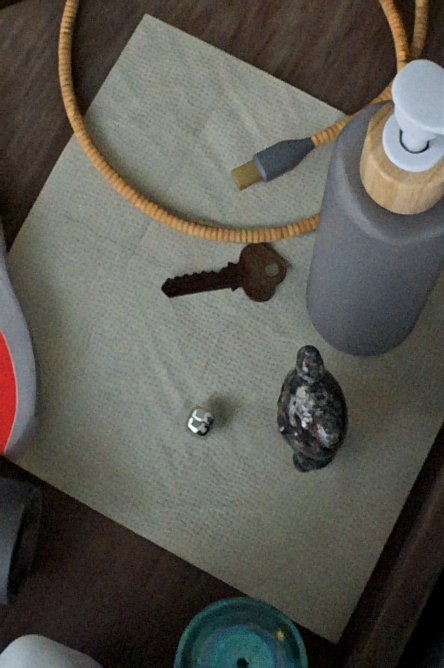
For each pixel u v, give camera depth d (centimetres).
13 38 61.3
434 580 50.4
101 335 57.5
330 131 58.8
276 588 54.7
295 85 60.5
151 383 56.9
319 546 55.1
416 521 54.3
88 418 56.6
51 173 59.3
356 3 61.5
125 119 60.0
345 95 60.3
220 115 60.0
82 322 57.7
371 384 56.8
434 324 57.4
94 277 58.1
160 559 55.2
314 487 55.7
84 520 55.6
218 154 59.5
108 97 60.3
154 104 60.2
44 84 60.6
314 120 59.9
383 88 60.4
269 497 55.6
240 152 59.5
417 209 43.2
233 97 60.2
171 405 56.7
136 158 59.4
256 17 61.4
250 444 56.2
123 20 61.4
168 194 59.1
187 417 56.6
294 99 60.1
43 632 54.5
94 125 59.9
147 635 54.4
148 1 61.6
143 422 56.5
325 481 55.8
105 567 55.1
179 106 60.1
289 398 51.9
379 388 56.7
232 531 55.3
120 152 59.5
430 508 51.2
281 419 52.7
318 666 54.0
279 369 57.0
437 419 56.3
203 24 61.3
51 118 60.2
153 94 60.3
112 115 60.0
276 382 56.8
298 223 58.1
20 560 54.8
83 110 60.3
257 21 61.3
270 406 56.6
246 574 54.8
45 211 58.9
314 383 50.9
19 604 54.8
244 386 56.8
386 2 60.8
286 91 60.2
